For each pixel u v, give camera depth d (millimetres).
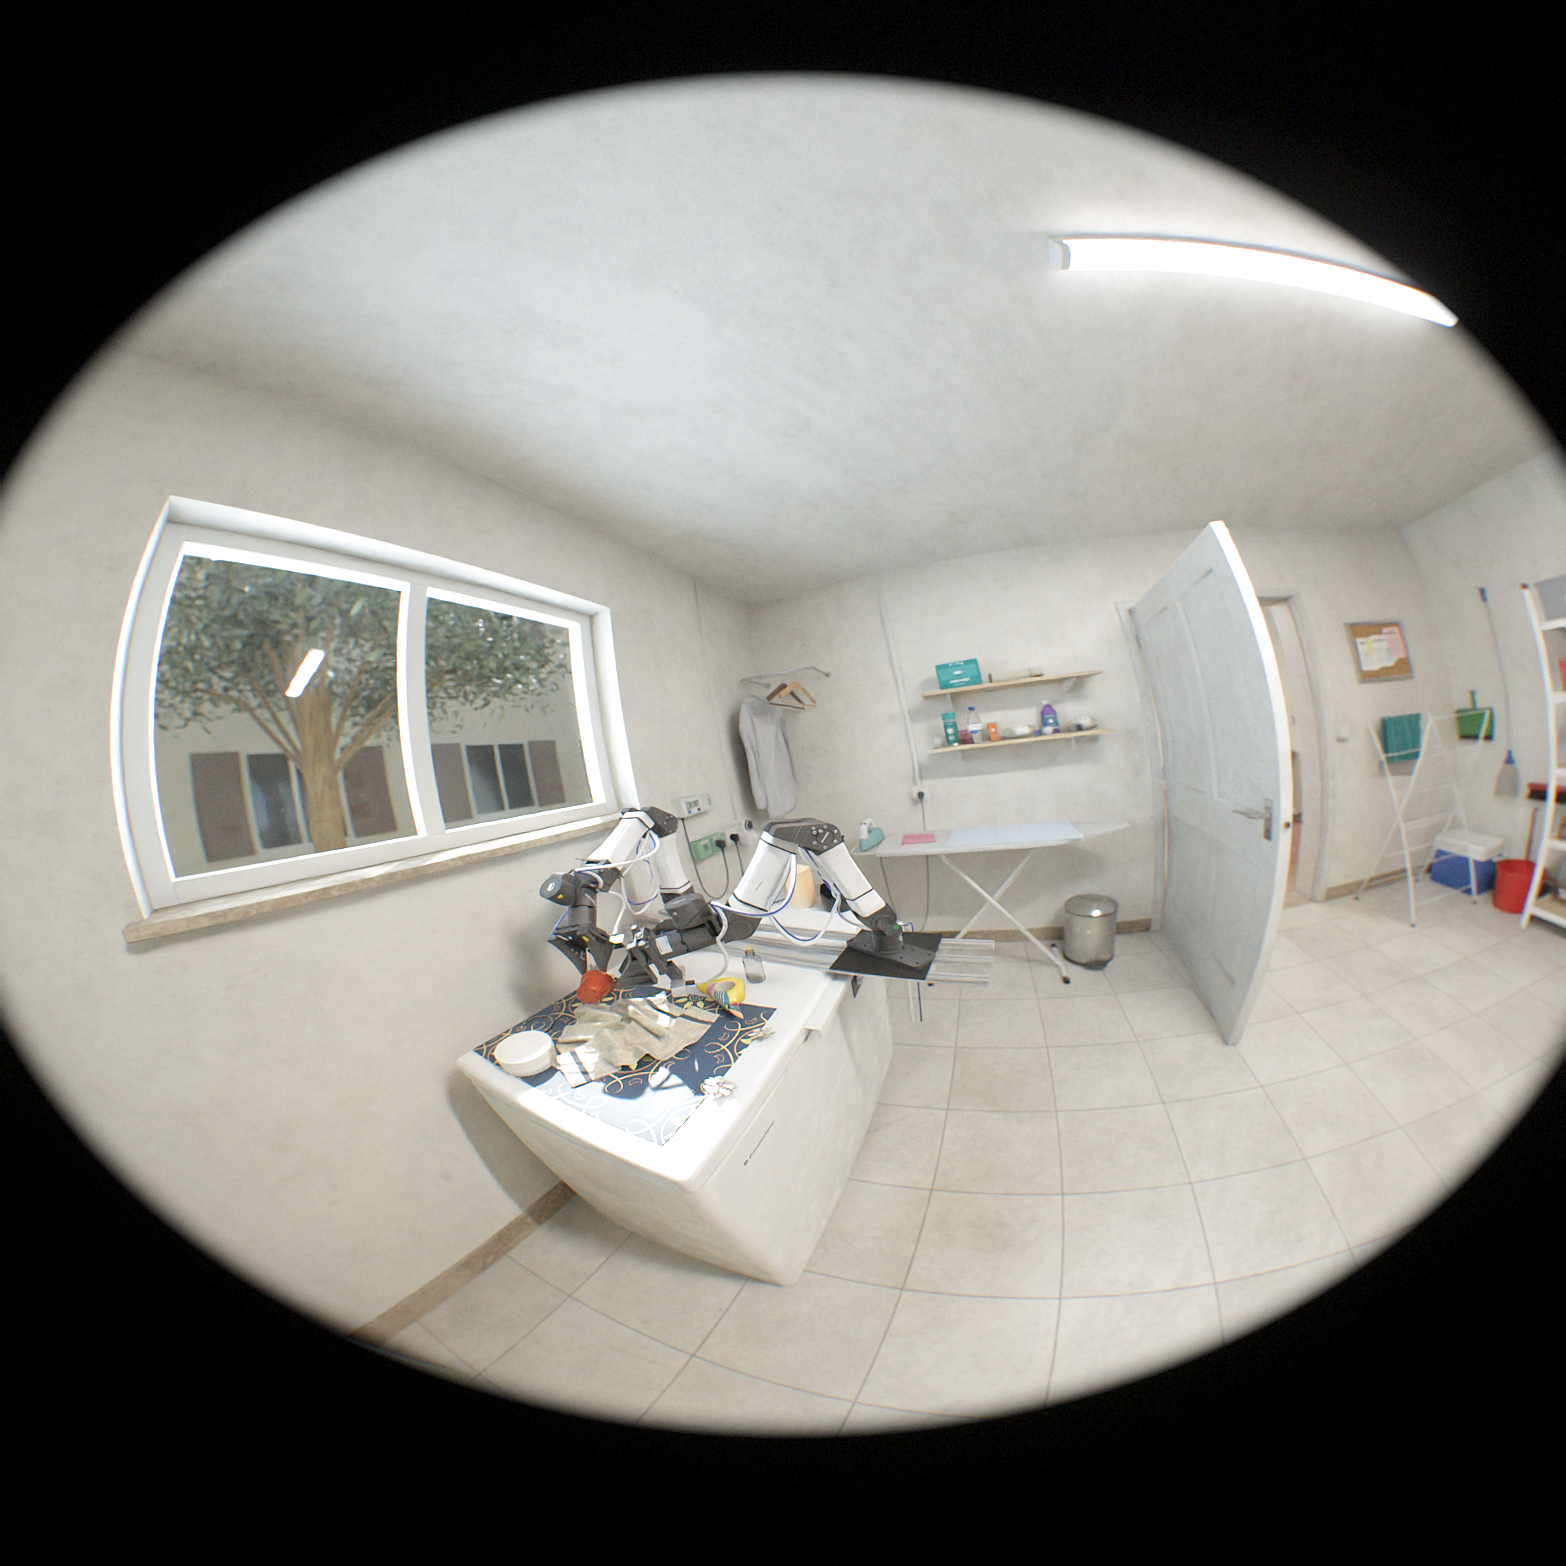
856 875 747
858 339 539
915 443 953
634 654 1377
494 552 869
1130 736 1639
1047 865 1819
